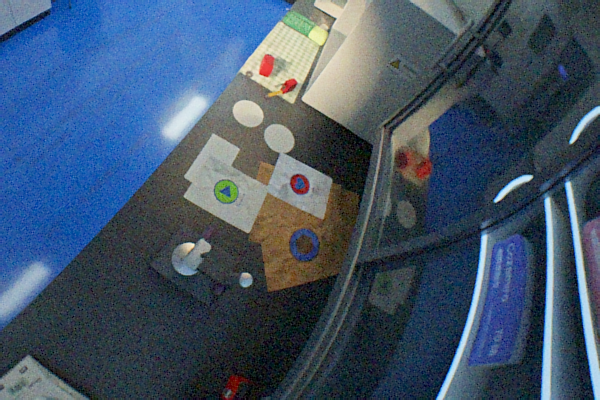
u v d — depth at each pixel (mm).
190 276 525
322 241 635
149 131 1752
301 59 1167
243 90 983
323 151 851
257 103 952
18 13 2008
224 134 844
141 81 2025
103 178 1483
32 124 1621
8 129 1557
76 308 449
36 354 340
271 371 382
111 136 1679
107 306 469
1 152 1443
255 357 413
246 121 890
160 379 358
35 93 1785
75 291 477
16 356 318
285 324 475
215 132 844
